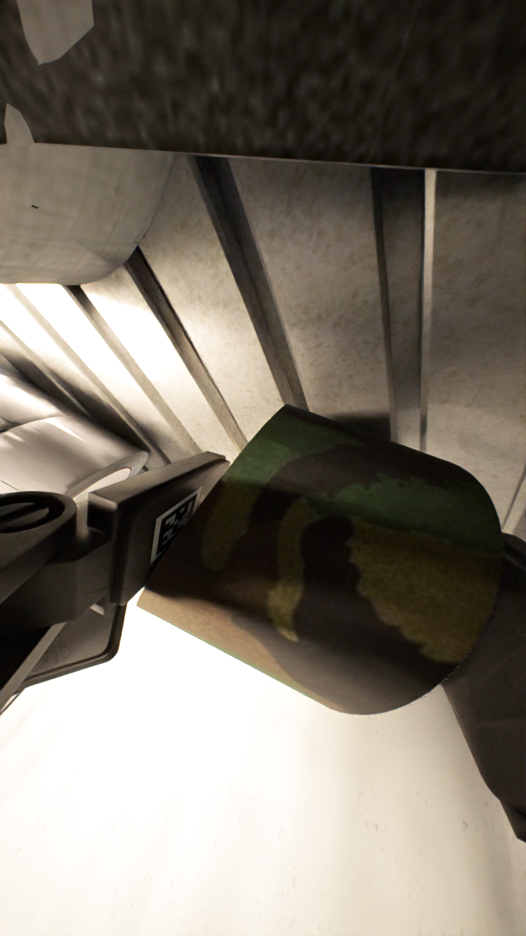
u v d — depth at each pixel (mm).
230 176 67
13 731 504
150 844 328
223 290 80
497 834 264
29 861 350
